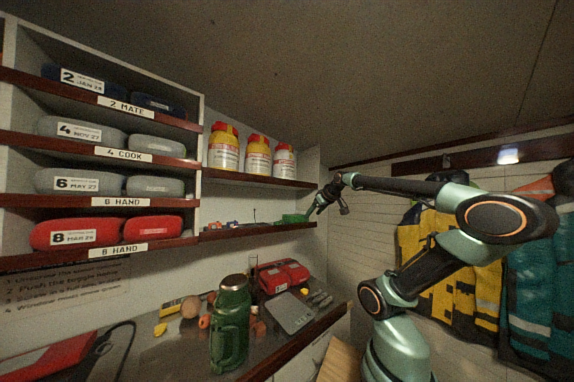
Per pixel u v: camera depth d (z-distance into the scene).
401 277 0.272
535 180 0.610
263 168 0.810
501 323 0.606
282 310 0.678
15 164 0.348
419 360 0.242
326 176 1.477
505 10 0.339
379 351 0.280
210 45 0.497
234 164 0.721
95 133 0.414
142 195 0.478
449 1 0.338
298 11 0.387
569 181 0.515
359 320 1.190
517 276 0.563
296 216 0.947
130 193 0.463
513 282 0.568
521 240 0.153
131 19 0.446
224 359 0.436
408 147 0.931
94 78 0.418
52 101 0.399
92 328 0.570
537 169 0.607
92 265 0.567
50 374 0.417
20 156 0.358
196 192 0.558
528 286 0.546
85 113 0.453
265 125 0.934
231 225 0.715
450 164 0.796
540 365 0.540
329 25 0.408
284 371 0.509
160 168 0.563
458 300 0.724
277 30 0.434
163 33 0.475
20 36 0.347
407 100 0.609
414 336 0.265
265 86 0.637
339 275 1.357
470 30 0.380
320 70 0.537
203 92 0.715
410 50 0.440
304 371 0.569
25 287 0.483
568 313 0.503
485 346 0.696
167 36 0.483
